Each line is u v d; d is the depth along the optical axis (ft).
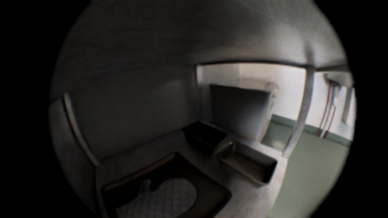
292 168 1.124
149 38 0.307
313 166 0.795
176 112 1.976
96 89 0.828
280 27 0.171
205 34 0.357
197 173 0.952
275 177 0.708
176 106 1.944
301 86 1.901
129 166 0.962
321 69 0.342
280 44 0.328
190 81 2.038
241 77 3.569
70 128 0.372
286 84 2.321
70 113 0.390
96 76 0.609
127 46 0.307
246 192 0.661
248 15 0.169
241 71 3.484
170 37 0.351
